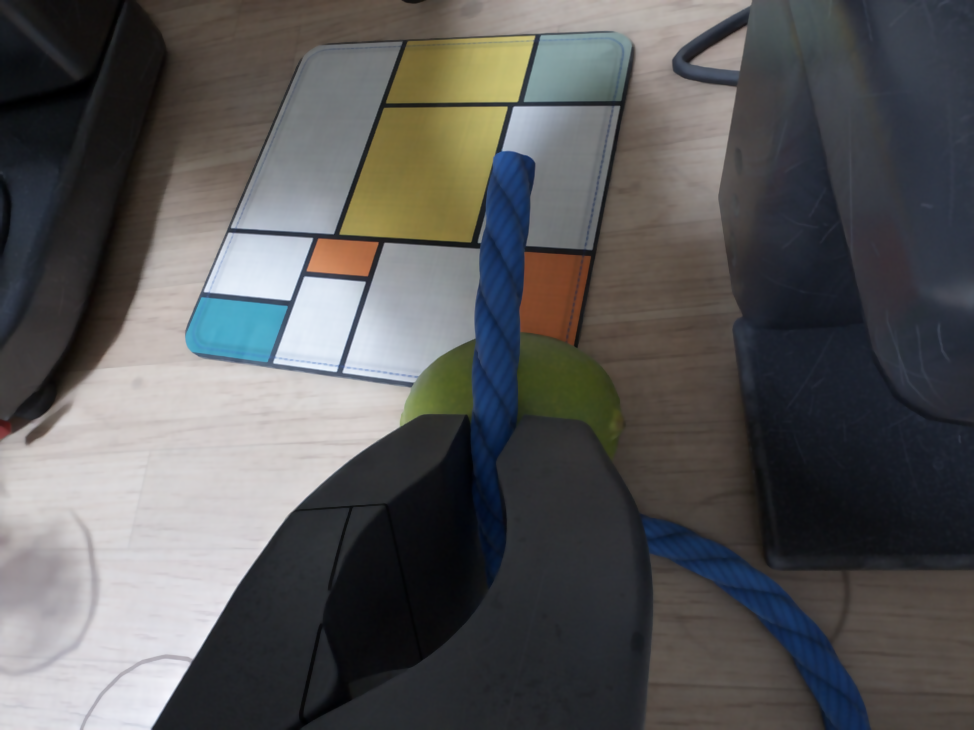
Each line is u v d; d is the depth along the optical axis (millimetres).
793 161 137
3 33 277
